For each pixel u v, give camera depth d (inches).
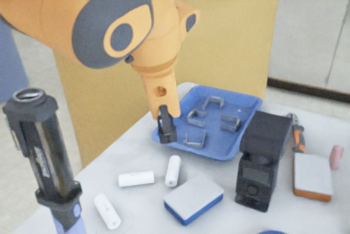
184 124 37.85
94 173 32.41
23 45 129.83
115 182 31.36
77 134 63.11
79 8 13.75
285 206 28.58
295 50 88.36
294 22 85.14
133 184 30.58
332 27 81.66
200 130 36.87
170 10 17.81
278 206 28.59
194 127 37.34
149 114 39.94
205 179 29.64
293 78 92.33
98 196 28.76
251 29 48.51
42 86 105.15
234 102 40.67
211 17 44.43
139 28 15.53
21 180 73.50
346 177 31.06
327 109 90.24
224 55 47.66
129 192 30.32
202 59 46.54
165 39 18.33
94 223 27.88
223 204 28.88
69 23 13.90
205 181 29.45
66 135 85.23
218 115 39.01
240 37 47.72
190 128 37.22
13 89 99.33
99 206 28.11
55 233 27.36
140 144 35.57
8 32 95.59
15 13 15.69
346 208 28.38
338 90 88.18
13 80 98.63
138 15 15.11
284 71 92.58
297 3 82.75
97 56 14.77
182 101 39.76
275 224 27.22
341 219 27.55
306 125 37.22
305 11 82.75
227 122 37.87
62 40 14.45
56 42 14.85
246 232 26.69
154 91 21.21
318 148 34.20
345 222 27.33
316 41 84.84
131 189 30.59
